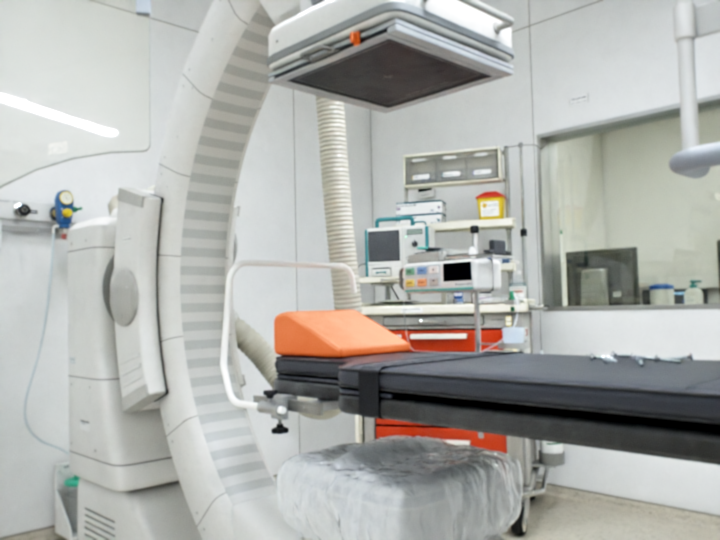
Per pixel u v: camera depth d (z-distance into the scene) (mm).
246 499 1857
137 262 2056
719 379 932
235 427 2009
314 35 1423
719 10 1385
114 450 2096
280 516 1722
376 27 1312
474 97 3984
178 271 2049
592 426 936
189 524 2090
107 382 2162
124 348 2104
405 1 1288
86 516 2300
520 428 1016
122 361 2105
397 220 3397
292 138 4125
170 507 2115
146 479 2110
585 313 3459
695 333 3078
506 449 2994
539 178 3660
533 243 3683
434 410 1134
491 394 1056
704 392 841
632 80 3310
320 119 2039
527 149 3722
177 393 1993
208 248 2107
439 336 3075
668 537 2889
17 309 3004
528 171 3714
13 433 2965
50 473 3062
